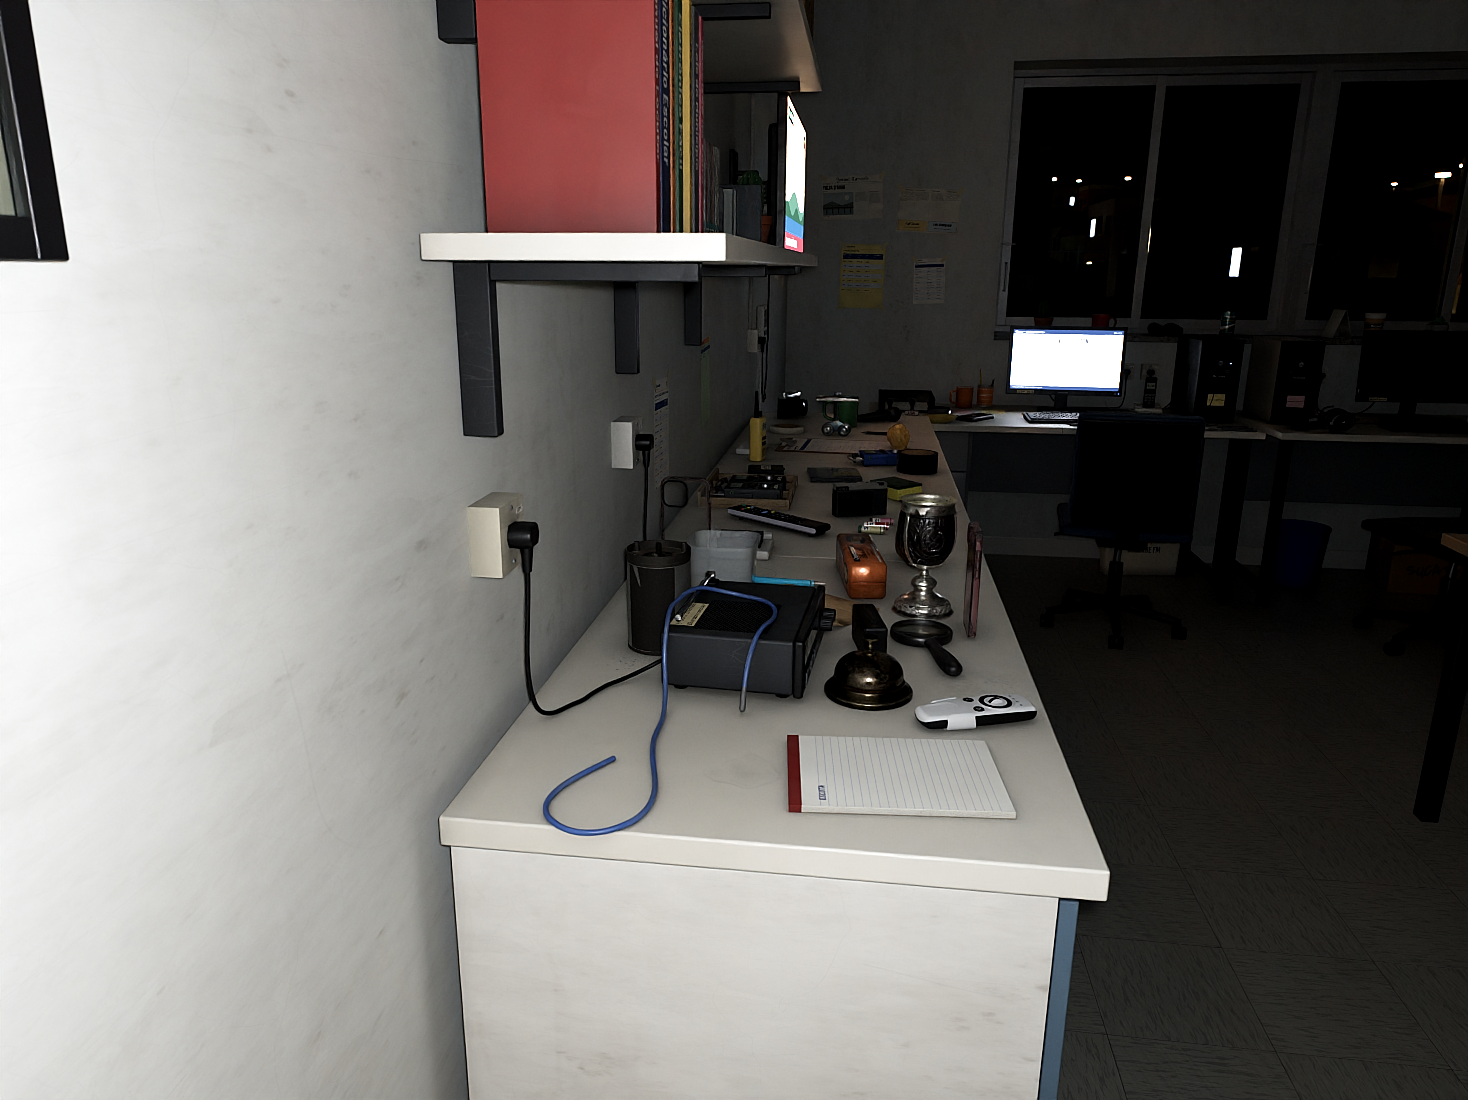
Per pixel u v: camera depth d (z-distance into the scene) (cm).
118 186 53.5
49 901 50.9
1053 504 503.4
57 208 47.5
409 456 89.3
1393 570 452.5
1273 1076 181.2
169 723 59.3
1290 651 383.9
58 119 49.4
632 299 157.2
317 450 74.2
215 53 60.9
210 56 60.4
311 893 75.9
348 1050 82.7
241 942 67.3
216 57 61.0
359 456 80.4
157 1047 59.4
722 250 81.7
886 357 496.1
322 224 73.6
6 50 44.4
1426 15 428.1
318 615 75.3
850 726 112.8
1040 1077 92.4
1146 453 363.1
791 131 258.4
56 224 47.5
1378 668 367.9
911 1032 92.7
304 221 71.2
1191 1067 183.1
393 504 86.6
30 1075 50.1
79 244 51.0
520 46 83.6
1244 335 484.2
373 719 84.6
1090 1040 189.4
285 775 71.7
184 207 58.7
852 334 495.5
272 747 70.0
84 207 51.3
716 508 215.0
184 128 58.4
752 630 120.3
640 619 132.3
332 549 76.9
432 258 85.2
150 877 58.2
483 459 106.8
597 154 85.0
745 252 94.6
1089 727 319.2
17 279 47.4
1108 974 207.2
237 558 65.1
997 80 457.4
